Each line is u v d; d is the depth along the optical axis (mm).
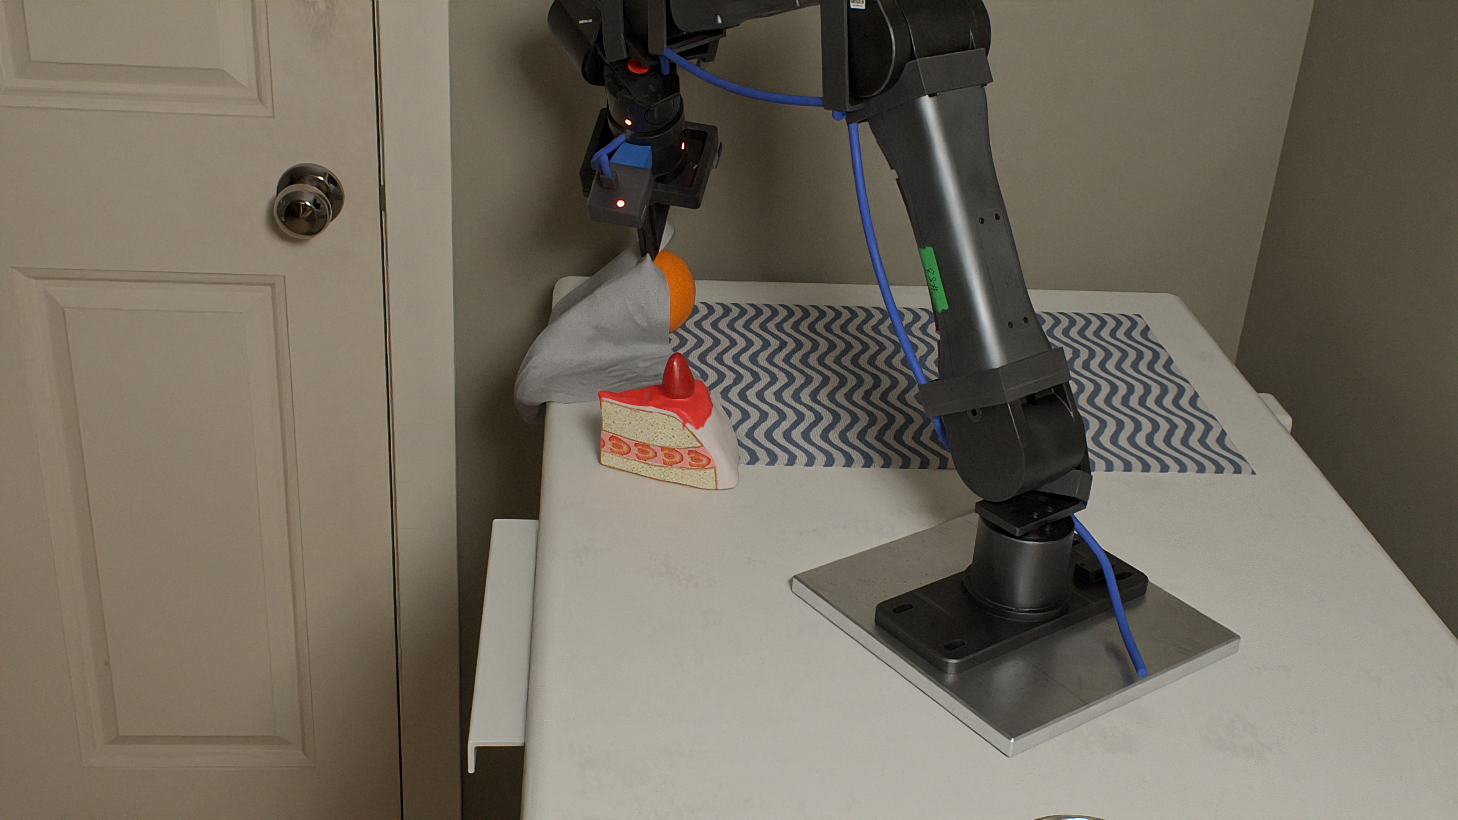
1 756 1898
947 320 1041
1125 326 1564
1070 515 1072
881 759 964
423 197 1616
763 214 1666
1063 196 1679
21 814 1936
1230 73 1633
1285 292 1655
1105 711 1013
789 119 1623
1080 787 952
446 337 1684
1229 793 956
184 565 1805
